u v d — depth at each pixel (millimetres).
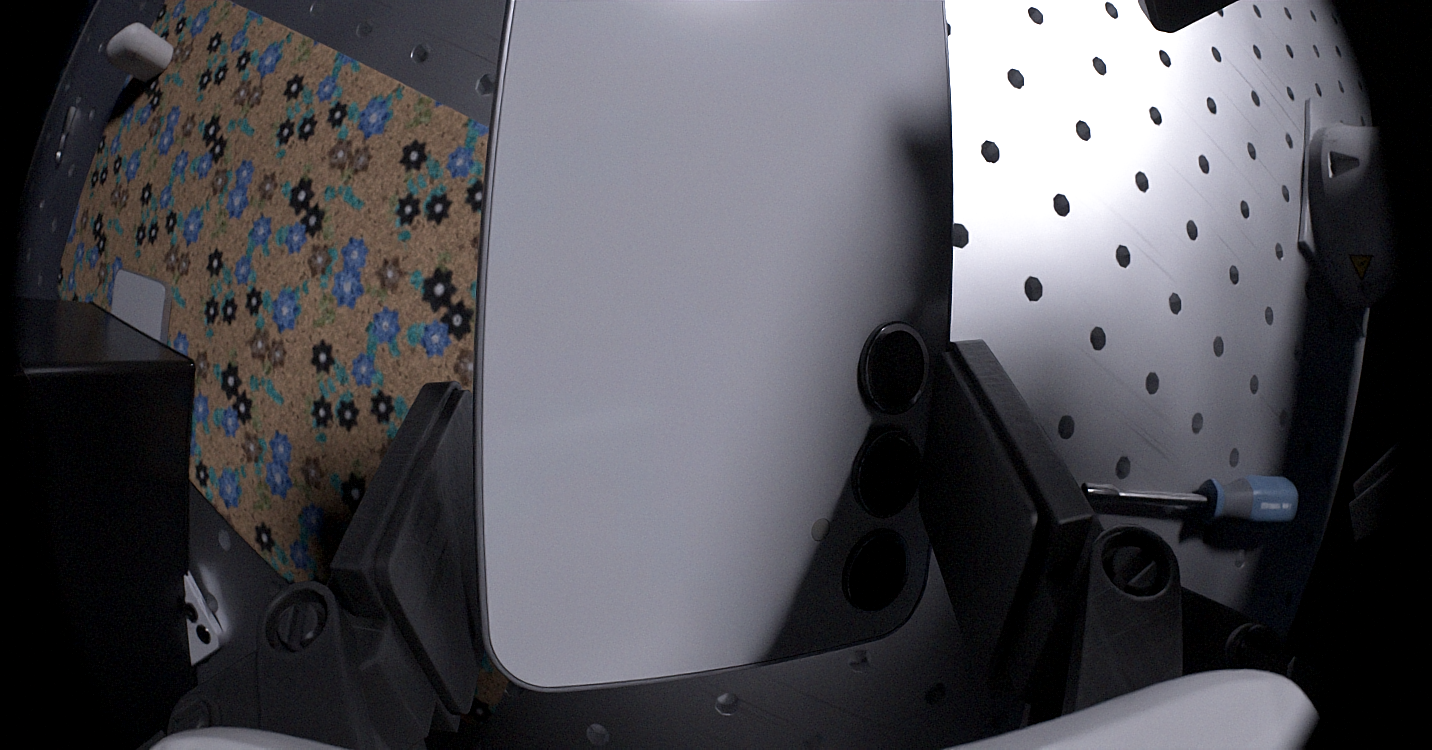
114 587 216
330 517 304
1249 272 316
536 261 81
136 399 239
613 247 85
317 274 310
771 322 94
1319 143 300
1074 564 63
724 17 89
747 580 95
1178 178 319
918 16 103
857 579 101
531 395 82
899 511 103
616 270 85
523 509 82
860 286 100
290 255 310
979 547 78
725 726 303
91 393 200
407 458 77
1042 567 63
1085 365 313
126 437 232
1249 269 317
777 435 95
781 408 95
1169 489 310
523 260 80
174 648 272
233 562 304
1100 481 310
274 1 321
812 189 96
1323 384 315
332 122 314
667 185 87
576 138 82
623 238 85
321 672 51
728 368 92
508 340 80
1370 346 1171
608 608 87
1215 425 312
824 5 95
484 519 80
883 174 101
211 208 311
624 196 85
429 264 310
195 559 304
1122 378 313
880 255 101
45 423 163
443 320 309
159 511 264
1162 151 319
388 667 62
